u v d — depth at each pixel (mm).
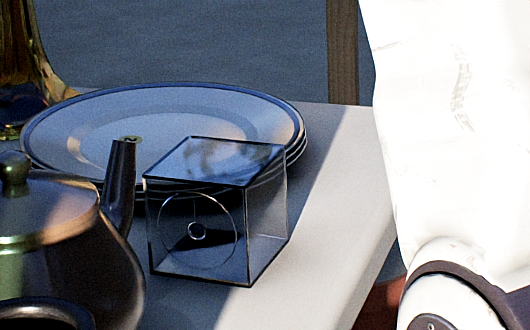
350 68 1741
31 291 695
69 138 1090
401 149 455
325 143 1122
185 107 1159
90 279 712
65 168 1015
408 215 461
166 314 846
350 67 1741
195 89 1183
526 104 404
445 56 426
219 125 1124
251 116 1126
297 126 1081
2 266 696
